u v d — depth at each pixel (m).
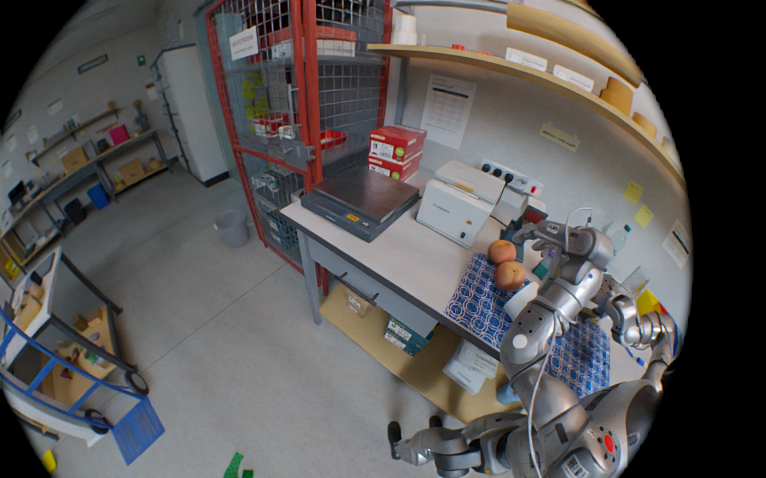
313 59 0.548
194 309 1.447
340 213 0.640
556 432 0.131
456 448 0.388
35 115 1.054
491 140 0.714
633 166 0.317
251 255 1.834
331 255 0.722
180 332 1.311
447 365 0.953
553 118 0.491
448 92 0.716
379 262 0.562
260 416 0.991
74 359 0.823
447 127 0.813
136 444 0.748
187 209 2.412
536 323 0.226
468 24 0.482
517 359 0.228
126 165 2.867
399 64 0.767
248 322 1.393
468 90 0.657
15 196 1.185
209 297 1.525
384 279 0.530
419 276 0.528
